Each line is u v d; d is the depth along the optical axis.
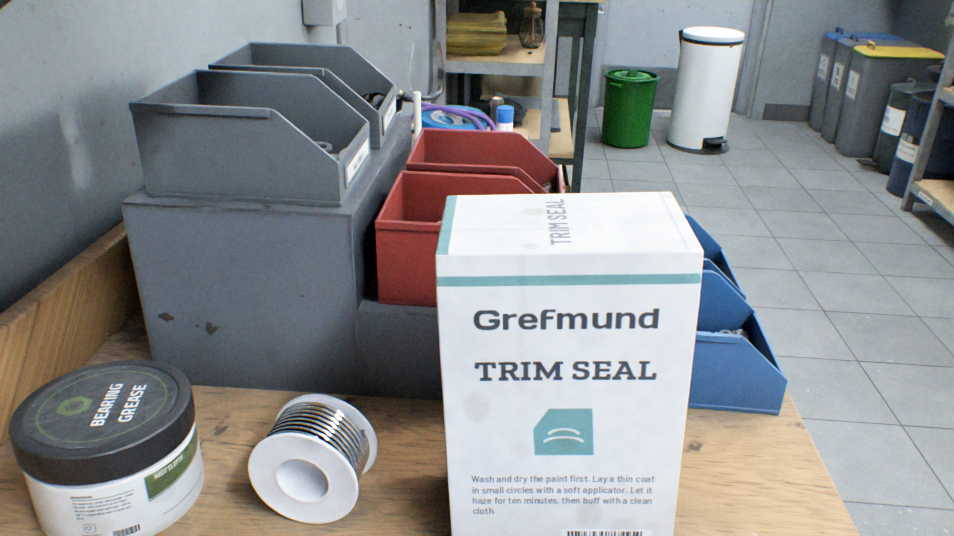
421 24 2.421
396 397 0.539
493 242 0.334
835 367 2.194
